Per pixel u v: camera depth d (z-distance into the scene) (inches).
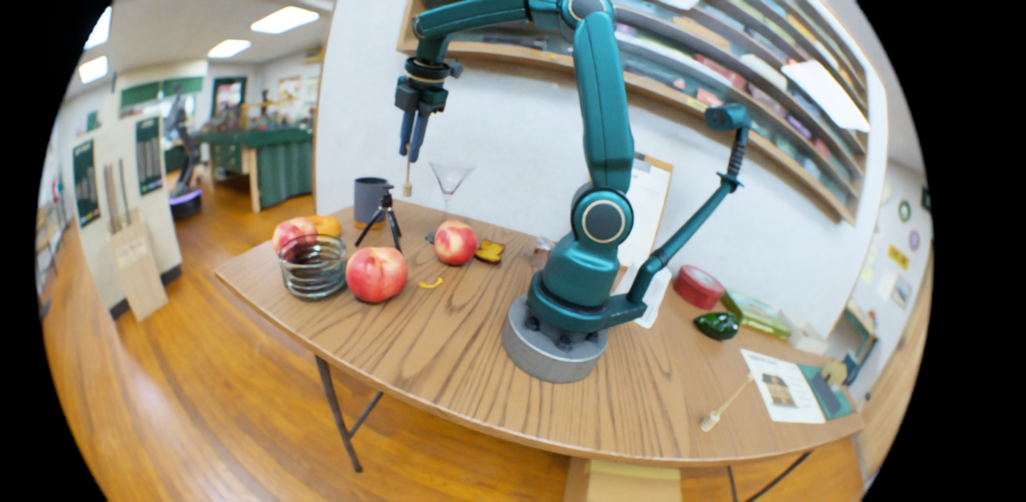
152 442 11.62
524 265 23.88
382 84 29.14
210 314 40.34
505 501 27.27
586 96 8.94
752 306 21.75
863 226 12.47
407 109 14.18
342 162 35.12
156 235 34.99
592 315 11.80
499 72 25.49
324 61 29.44
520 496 28.12
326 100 31.88
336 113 32.32
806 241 19.69
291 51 171.04
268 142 81.56
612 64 8.08
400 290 15.77
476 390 11.77
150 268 30.40
